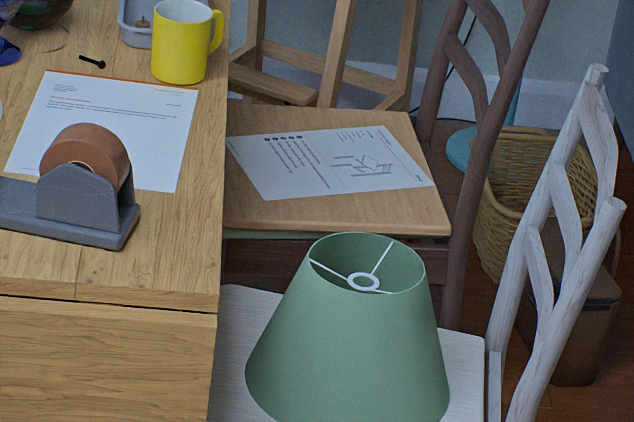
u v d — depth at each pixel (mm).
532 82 4041
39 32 2451
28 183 2032
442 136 3993
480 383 2354
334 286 2166
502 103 2573
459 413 2286
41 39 2432
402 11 3951
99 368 1928
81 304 1910
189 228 2030
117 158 1942
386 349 2178
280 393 2219
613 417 3099
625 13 3808
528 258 2336
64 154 1934
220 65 2428
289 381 2210
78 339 1908
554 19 3970
